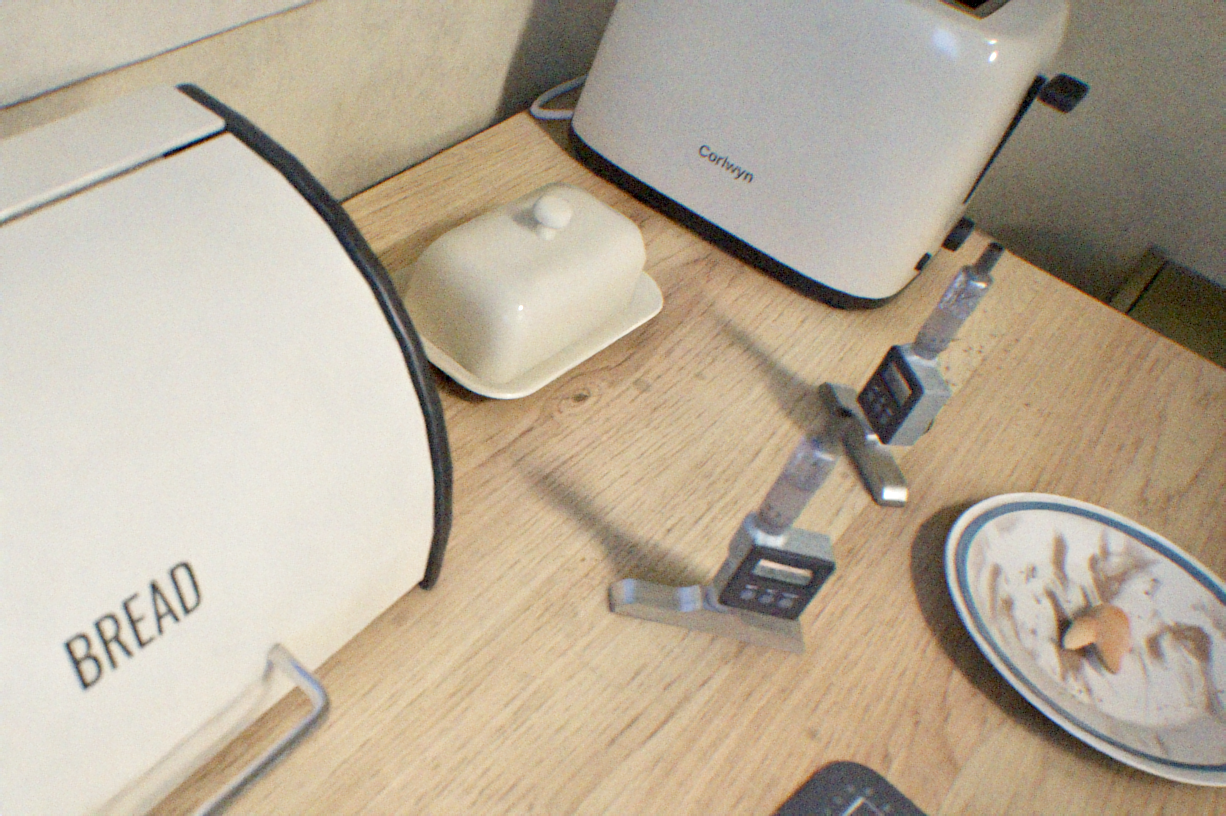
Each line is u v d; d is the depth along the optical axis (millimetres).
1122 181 1630
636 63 818
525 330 668
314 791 504
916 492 707
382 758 520
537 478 655
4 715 391
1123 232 1659
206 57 648
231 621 461
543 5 906
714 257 837
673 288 802
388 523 523
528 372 703
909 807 552
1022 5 728
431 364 703
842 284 803
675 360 749
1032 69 720
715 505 667
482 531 621
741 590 567
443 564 601
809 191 781
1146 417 804
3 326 418
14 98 542
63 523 406
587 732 549
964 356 813
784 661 600
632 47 816
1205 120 1538
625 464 676
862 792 552
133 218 467
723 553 643
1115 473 756
